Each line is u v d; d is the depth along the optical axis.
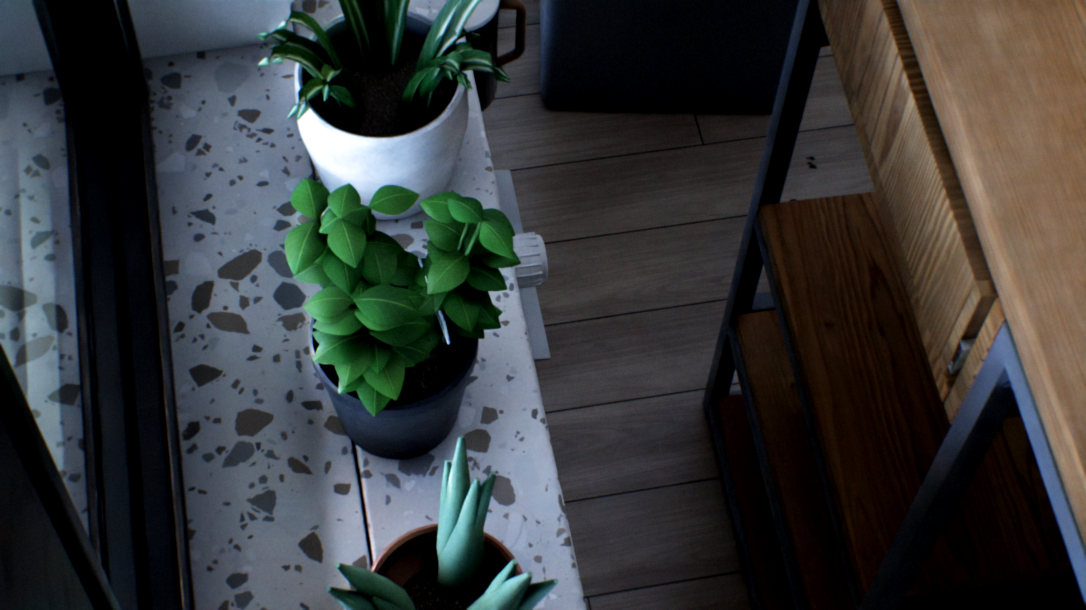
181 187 1.283
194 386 1.197
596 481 2.141
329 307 1.009
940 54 1.233
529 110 2.434
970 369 1.234
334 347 1.025
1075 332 1.117
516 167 2.382
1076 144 1.195
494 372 1.212
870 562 1.582
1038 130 1.201
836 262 1.750
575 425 2.180
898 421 1.658
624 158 2.397
